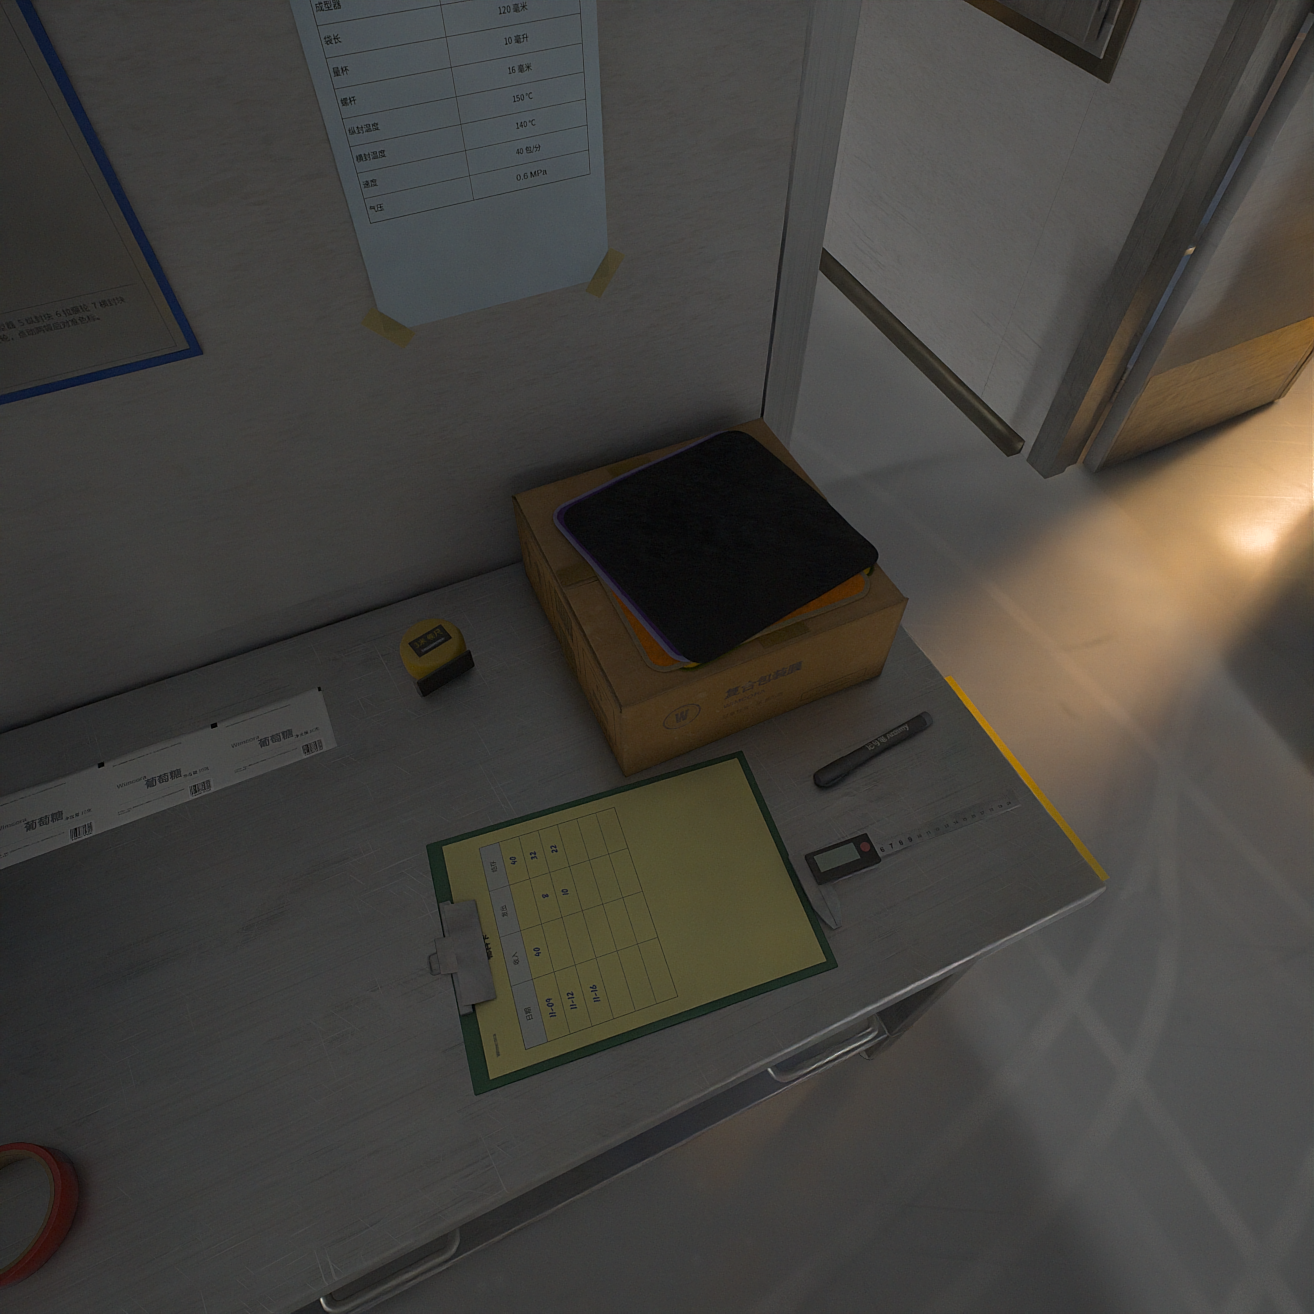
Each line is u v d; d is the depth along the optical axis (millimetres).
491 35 621
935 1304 1266
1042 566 2079
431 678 904
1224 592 2031
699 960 760
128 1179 670
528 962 759
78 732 899
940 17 2055
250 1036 729
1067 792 1737
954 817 836
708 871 806
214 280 669
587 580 847
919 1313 1260
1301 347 2247
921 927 780
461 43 617
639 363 901
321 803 852
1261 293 1962
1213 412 2295
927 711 910
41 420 693
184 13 545
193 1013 740
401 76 617
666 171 756
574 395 897
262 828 837
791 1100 1420
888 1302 1267
